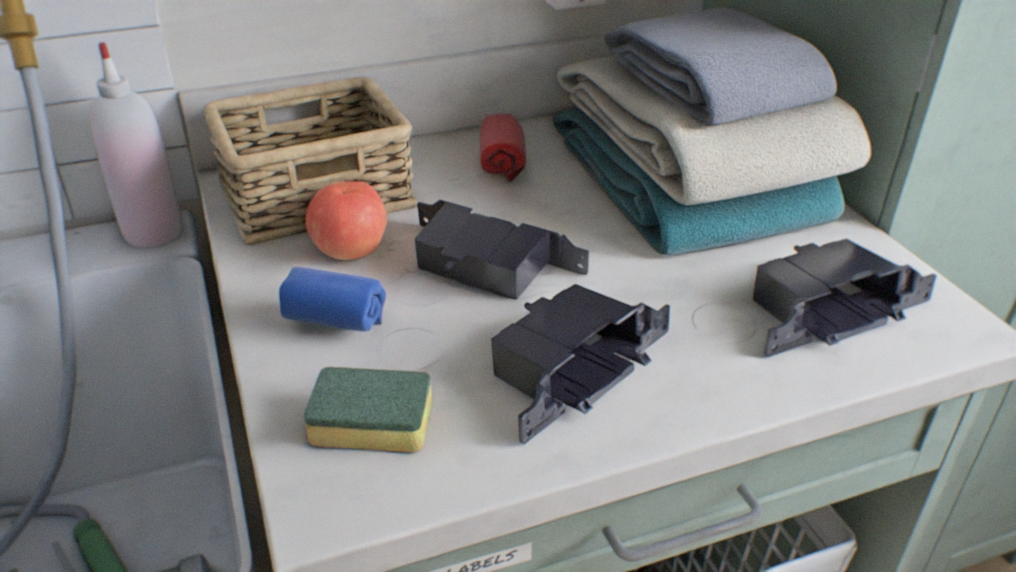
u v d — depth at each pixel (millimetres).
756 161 882
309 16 1050
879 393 771
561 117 1135
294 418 742
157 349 1073
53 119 1006
